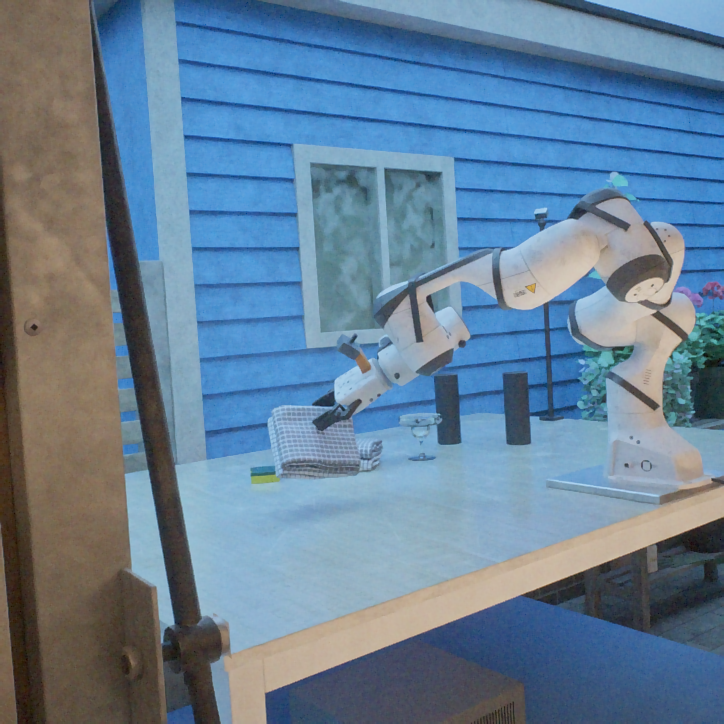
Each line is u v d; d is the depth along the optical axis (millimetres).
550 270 1379
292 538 1475
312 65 2798
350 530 1506
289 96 2745
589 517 1494
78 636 666
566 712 2128
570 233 1365
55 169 653
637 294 1387
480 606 1251
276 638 1015
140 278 741
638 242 1381
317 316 2806
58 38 653
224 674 993
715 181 4237
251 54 2663
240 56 2638
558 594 3538
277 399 2730
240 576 1272
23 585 676
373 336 2945
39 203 646
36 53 644
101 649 677
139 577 654
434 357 1509
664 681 2267
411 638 2675
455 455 2219
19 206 637
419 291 1503
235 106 2639
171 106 2494
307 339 2783
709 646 3027
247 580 1250
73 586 663
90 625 671
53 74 651
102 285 675
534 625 2720
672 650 2463
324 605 1120
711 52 4003
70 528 661
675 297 1684
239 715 993
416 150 3060
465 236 3213
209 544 1469
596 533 1413
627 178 3810
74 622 664
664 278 1383
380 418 2980
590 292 3648
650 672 2326
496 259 1429
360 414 2933
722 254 4271
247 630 1046
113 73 2697
